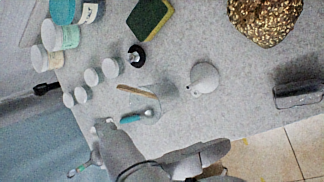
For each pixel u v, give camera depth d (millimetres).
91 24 535
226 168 1432
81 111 676
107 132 241
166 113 465
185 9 374
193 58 392
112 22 489
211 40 362
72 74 651
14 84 943
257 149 1271
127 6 450
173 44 409
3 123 1534
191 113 427
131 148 200
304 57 282
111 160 188
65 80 688
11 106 1240
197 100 411
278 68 309
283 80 308
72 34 545
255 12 275
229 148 221
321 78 274
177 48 406
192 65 397
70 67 648
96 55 554
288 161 1166
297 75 294
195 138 437
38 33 629
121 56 500
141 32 407
